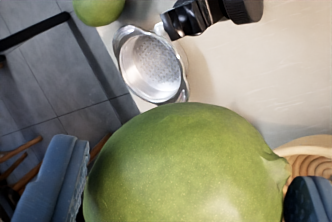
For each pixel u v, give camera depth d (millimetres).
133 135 113
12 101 2090
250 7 332
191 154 102
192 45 468
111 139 123
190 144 103
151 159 103
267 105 456
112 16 455
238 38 434
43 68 1814
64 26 1612
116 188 107
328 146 349
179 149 103
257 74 443
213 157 101
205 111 113
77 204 106
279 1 390
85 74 1687
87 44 1595
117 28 513
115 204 106
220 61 460
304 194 115
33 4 1643
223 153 102
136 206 101
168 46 450
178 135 105
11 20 1769
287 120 452
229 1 329
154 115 117
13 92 2042
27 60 1848
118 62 501
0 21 1815
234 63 452
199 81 489
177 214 98
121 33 475
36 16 1669
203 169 100
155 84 523
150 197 100
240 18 337
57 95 1857
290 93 433
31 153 2250
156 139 107
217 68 466
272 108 455
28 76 1905
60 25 1621
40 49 1760
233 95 473
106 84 1651
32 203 87
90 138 1886
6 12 1761
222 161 101
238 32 430
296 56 409
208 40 454
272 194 109
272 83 439
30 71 1877
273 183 110
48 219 85
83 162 108
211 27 444
